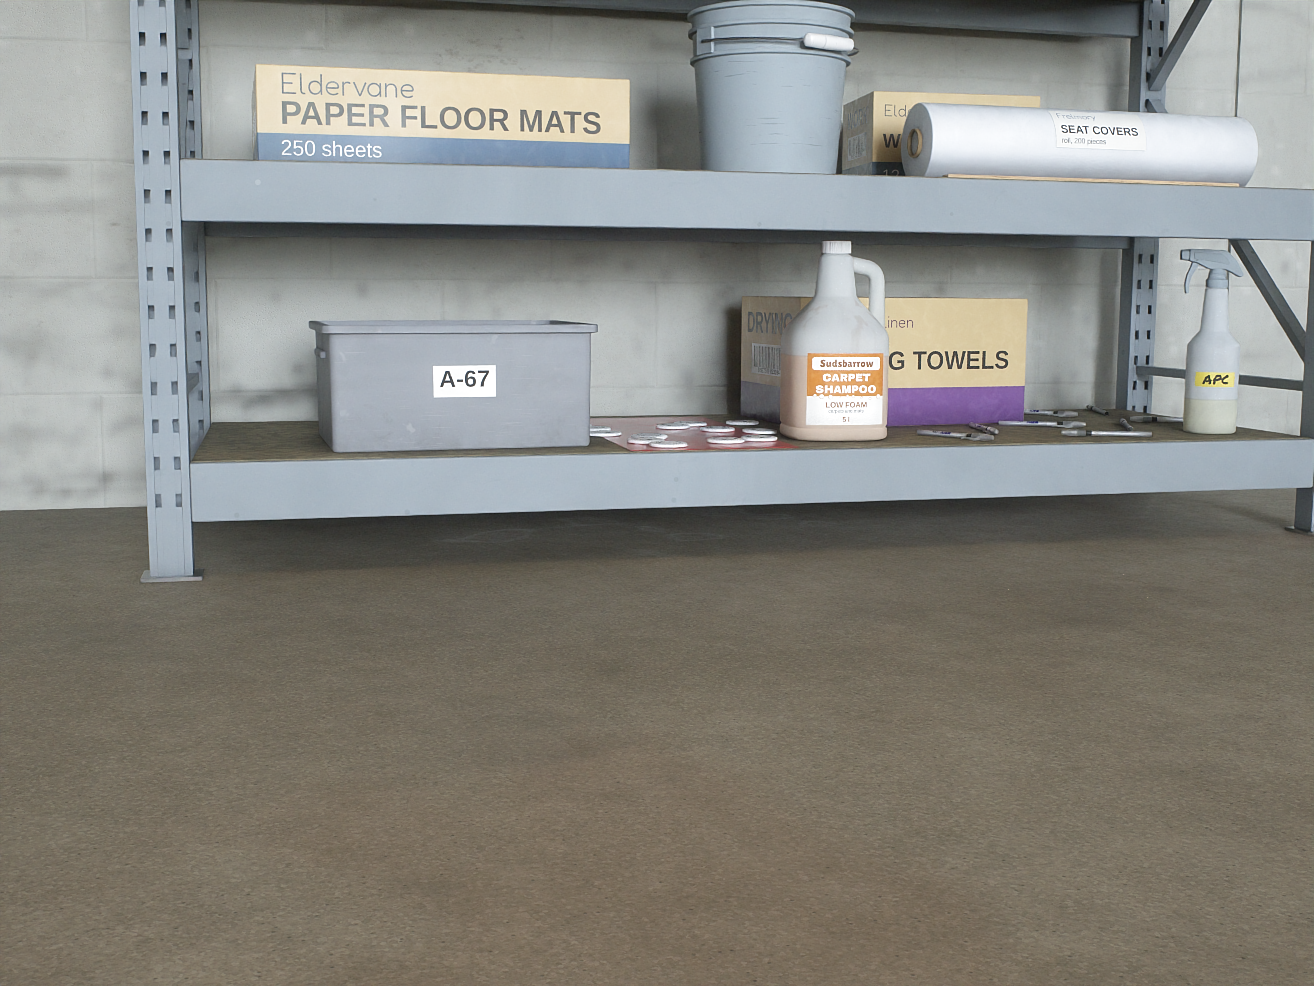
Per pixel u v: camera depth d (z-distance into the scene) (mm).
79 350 2600
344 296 2699
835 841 1064
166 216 1929
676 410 2881
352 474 2034
